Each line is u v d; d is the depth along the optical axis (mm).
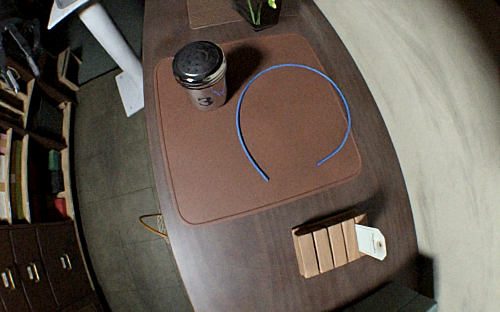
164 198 245
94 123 1169
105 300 896
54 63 1026
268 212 250
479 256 123
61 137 987
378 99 293
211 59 192
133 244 1017
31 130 822
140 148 1153
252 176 256
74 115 1172
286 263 236
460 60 125
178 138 262
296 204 254
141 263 994
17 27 114
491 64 88
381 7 204
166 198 246
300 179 259
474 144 135
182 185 248
